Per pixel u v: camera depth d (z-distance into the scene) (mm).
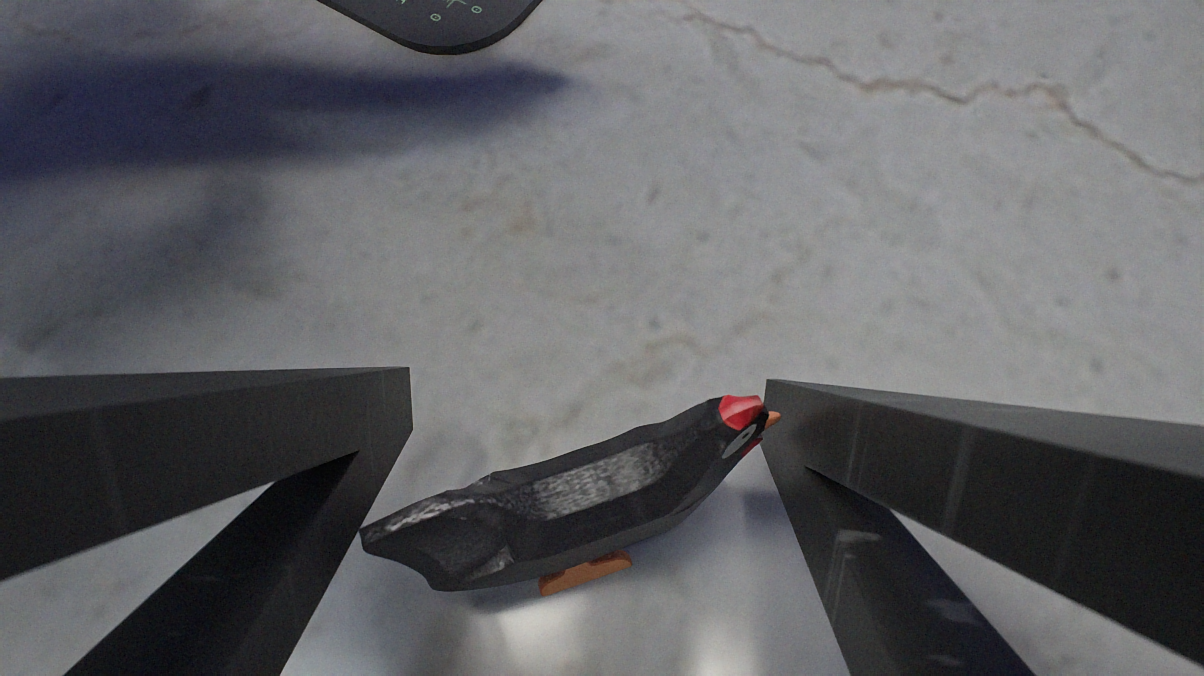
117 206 152
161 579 123
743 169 150
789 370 133
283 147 156
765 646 116
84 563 125
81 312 143
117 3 174
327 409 83
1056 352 132
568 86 160
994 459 55
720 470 98
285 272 145
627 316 138
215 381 71
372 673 116
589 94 159
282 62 165
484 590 121
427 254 145
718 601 118
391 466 104
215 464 64
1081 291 137
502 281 142
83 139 159
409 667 117
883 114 153
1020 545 52
